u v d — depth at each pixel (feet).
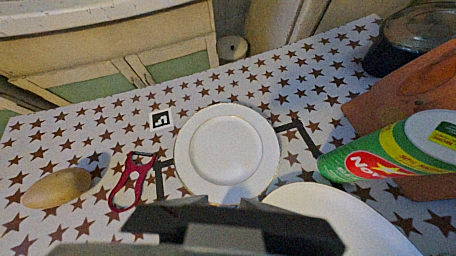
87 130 1.429
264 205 0.269
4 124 2.226
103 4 1.466
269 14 2.677
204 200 0.380
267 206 0.257
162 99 1.512
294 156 1.137
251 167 1.110
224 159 1.158
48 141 1.413
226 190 1.032
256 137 1.204
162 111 1.446
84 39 1.751
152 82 2.360
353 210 0.941
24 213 1.167
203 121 1.296
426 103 0.820
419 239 0.902
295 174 1.082
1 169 1.335
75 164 1.291
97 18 1.530
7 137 1.467
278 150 1.106
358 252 0.874
